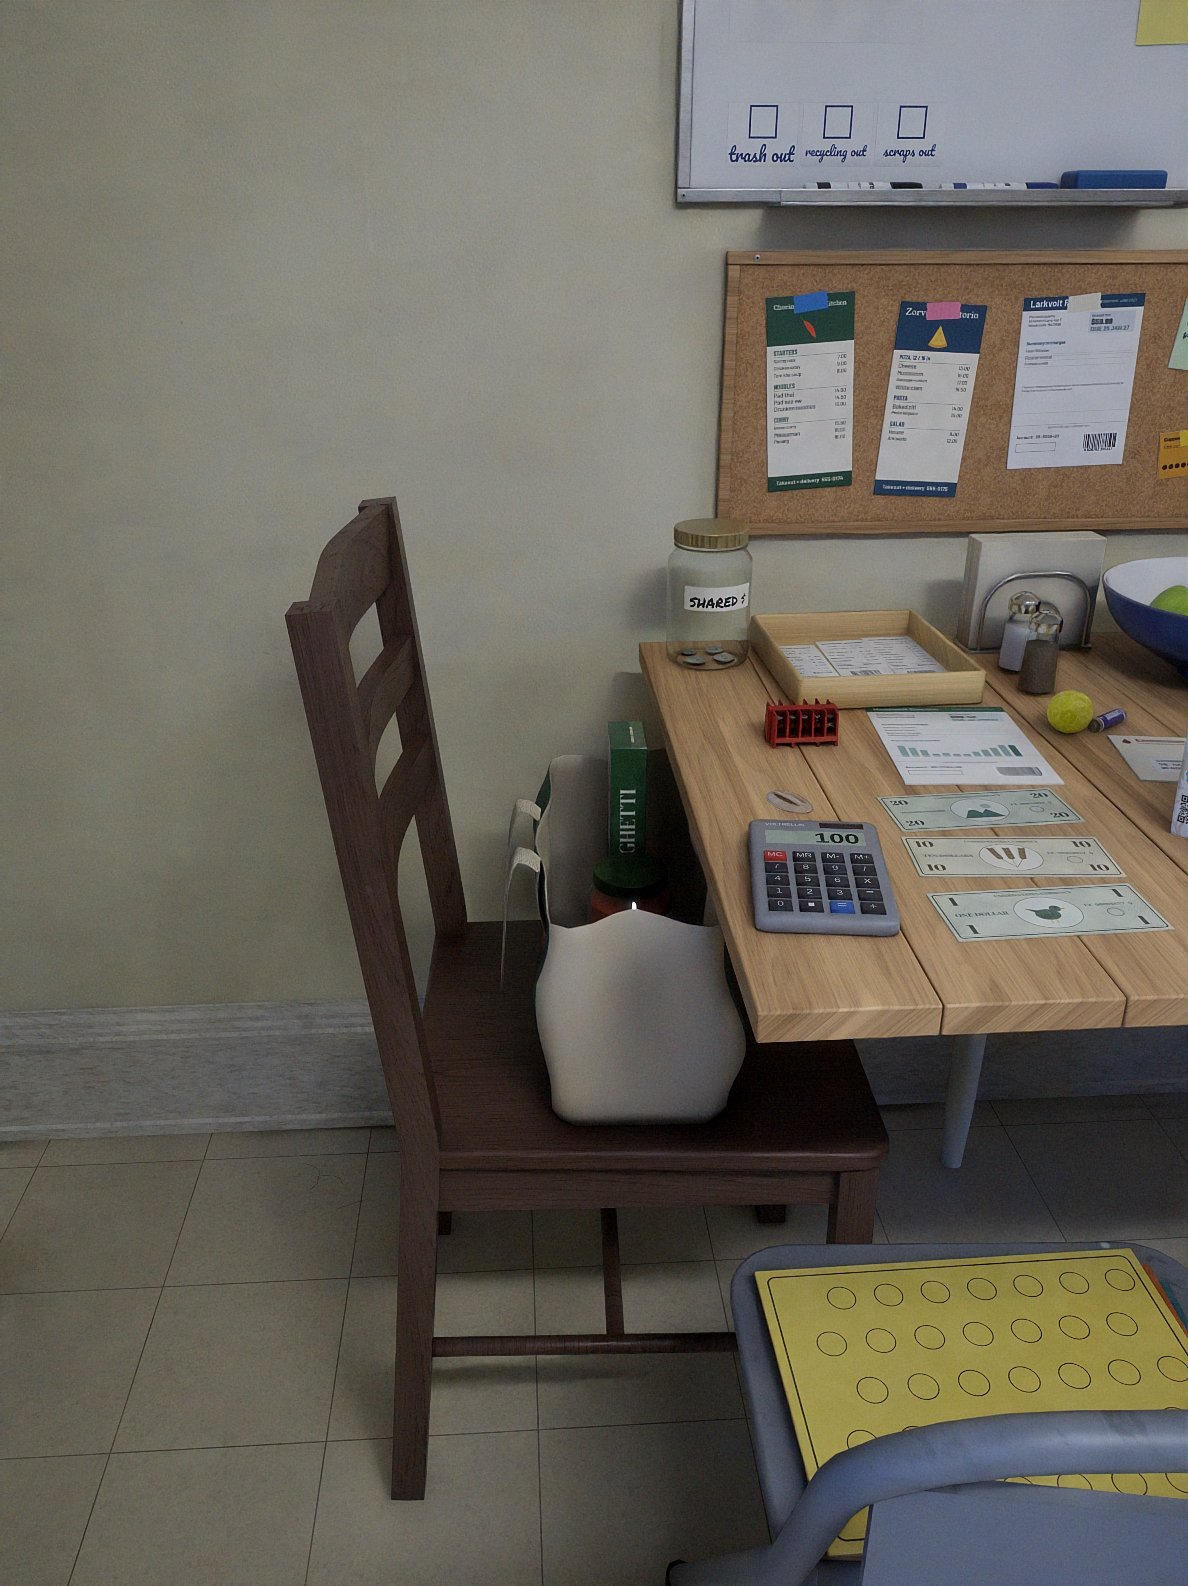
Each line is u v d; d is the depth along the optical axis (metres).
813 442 1.451
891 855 0.974
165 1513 1.271
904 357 1.418
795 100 1.305
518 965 1.371
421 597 1.514
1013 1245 0.995
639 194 1.343
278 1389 1.406
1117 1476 0.797
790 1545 0.592
